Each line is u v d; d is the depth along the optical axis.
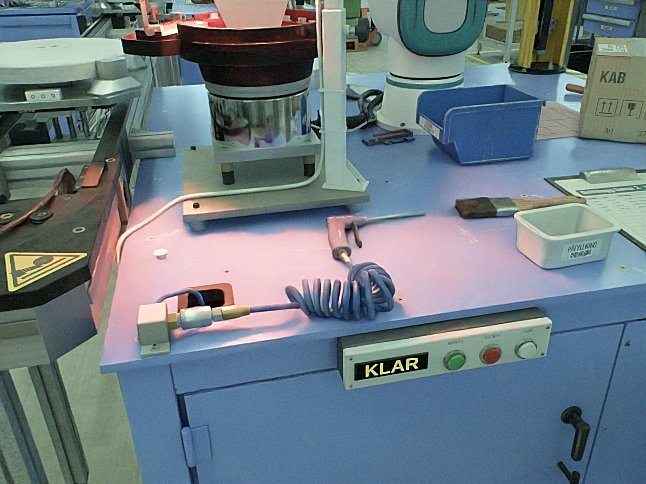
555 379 0.838
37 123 1.222
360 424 0.793
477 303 0.735
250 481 0.795
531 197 1.027
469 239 0.890
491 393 0.822
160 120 1.518
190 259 0.852
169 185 1.113
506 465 0.904
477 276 0.793
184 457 0.749
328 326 0.698
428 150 1.265
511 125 1.151
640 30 3.458
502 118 1.140
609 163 1.168
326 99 0.924
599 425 0.909
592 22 3.789
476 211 0.948
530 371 0.819
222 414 0.729
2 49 1.238
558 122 1.418
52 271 0.646
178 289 0.779
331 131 0.946
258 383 0.720
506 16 9.097
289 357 0.712
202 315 0.675
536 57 2.006
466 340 0.703
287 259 0.846
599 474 0.968
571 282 0.776
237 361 0.697
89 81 1.272
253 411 0.739
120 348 0.669
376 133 1.383
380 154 1.249
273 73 0.930
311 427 0.775
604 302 0.788
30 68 1.092
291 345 0.704
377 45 7.390
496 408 0.839
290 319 0.712
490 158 1.176
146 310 0.673
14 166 1.099
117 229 0.948
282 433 0.768
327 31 0.875
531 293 0.754
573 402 0.870
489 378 0.807
